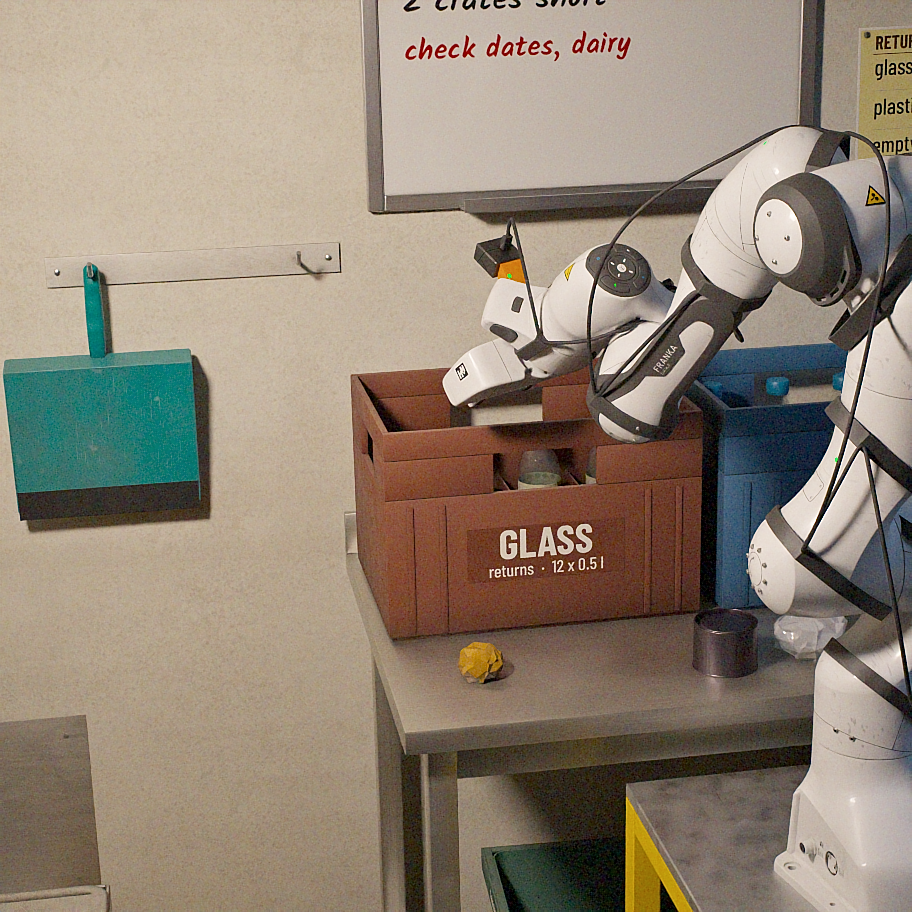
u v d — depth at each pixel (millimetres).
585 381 2535
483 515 2251
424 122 2445
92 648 2595
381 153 2443
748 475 2295
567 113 2473
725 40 2479
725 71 2491
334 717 2687
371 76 2411
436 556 2256
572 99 2468
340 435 2564
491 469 2236
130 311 2465
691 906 1824
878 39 2523
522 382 2163
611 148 2496
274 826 2722
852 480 1695
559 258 2542
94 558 2557
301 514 2588
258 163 2436
